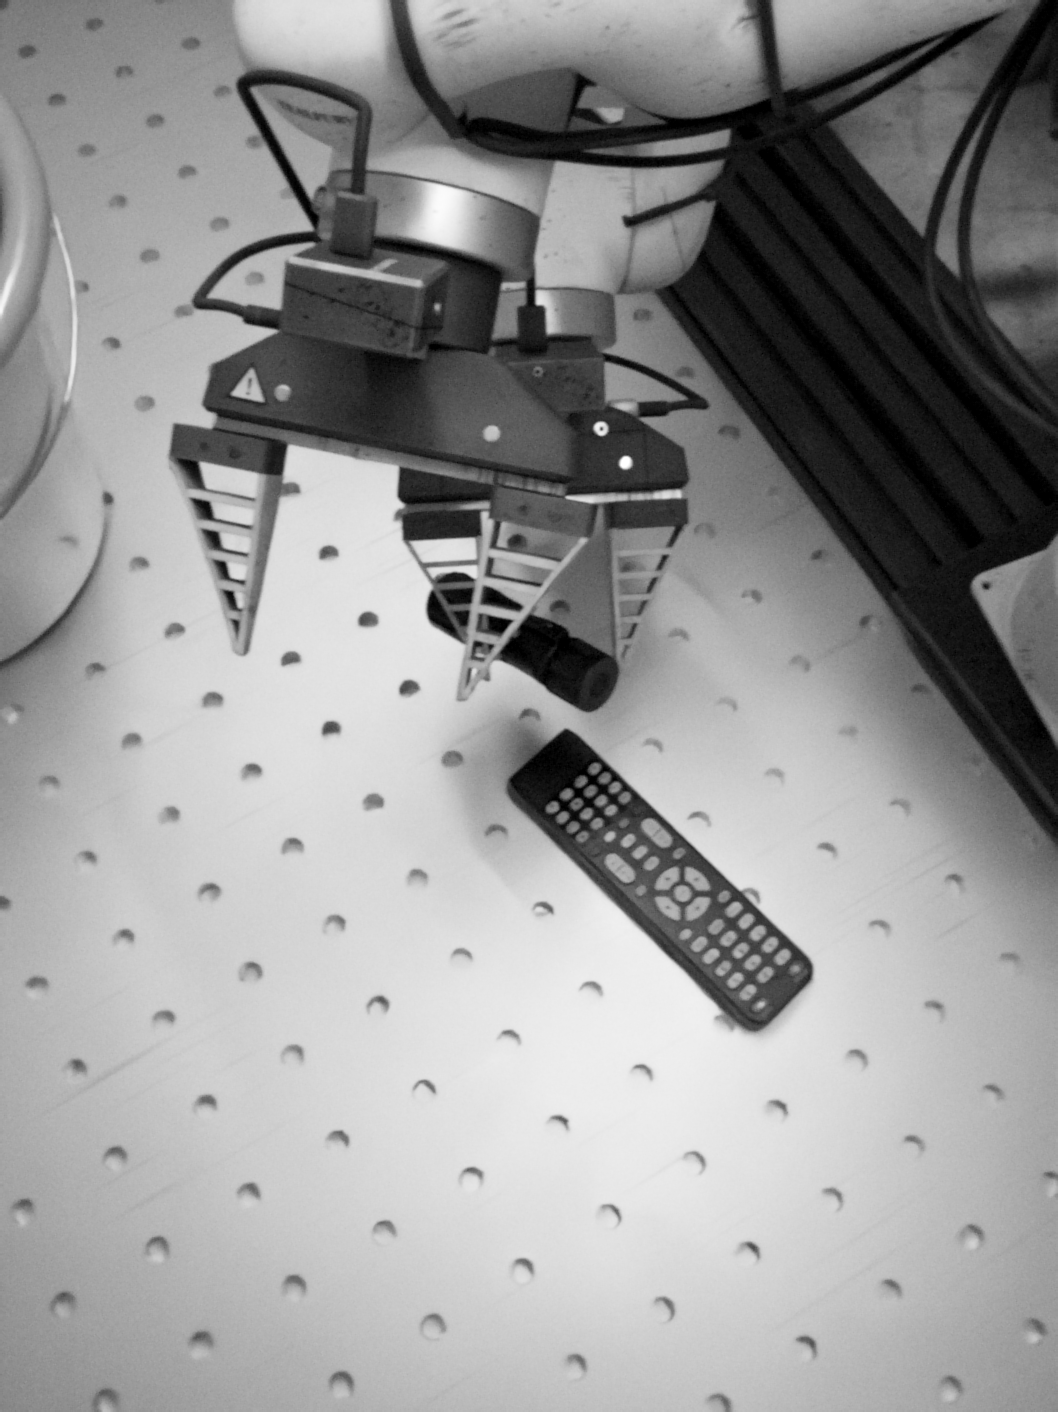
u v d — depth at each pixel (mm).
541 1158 747
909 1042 769
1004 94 480
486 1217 736
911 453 864
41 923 790
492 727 833
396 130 466
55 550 794
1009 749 784
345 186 492
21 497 720
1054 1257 731
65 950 785
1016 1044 769
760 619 860
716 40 420
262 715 835
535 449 509
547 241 642
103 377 919
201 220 965
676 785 821
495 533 532
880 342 884
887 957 786
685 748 829
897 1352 714
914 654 852
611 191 646
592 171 644
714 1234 734
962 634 806
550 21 404
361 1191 740
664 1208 738
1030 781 811
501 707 838
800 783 822
